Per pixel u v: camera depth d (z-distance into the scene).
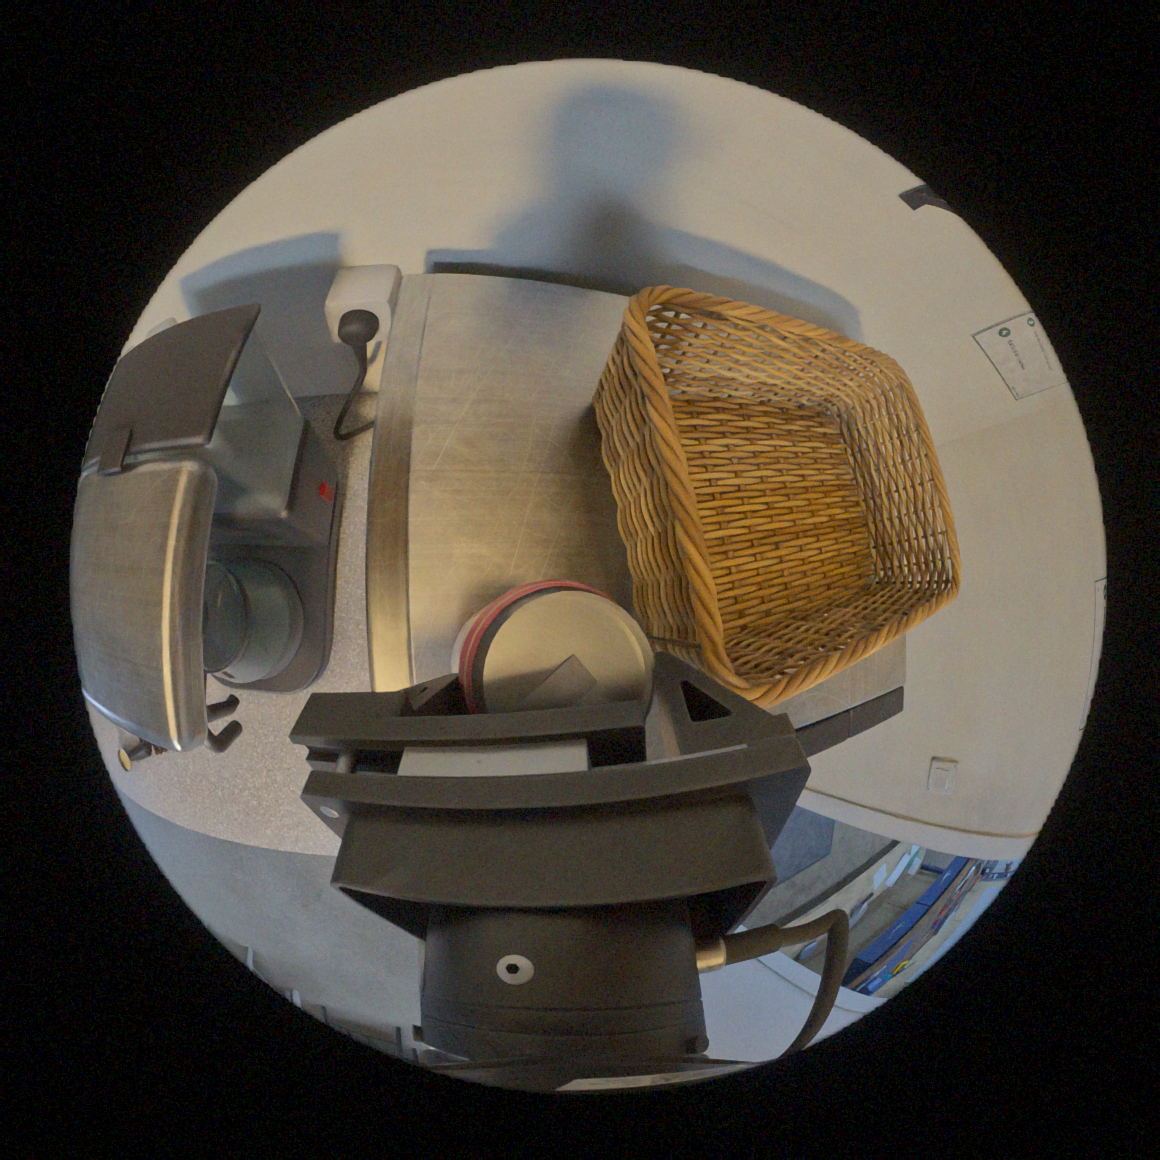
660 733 0.260
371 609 0.213
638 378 0.187
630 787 0.068
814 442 0.333
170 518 0.130
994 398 0.436
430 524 0.228
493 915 0.054
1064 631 0.379
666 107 0.133
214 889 0.807
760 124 0.131
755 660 0.218
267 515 0.279
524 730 0.083
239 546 0.382
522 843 0.064
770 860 0.056
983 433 0.566
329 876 1.072
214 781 0.356
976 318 0.268
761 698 0.172
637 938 0.052
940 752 0.675
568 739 0.082
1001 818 0.435
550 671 0.129
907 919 1.097
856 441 0.340
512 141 0.168
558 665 0.130
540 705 0.125
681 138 0.166
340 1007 0.847
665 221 0.262
